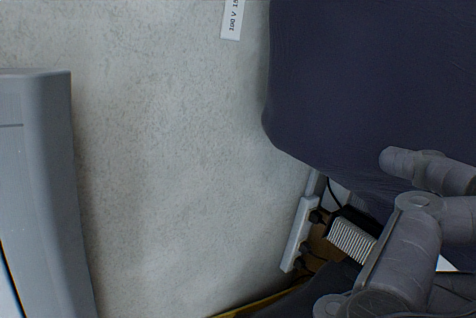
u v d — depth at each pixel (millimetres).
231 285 566
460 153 277
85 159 292
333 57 280
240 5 336
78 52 248
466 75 251
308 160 325
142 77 299
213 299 547
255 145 449
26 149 171
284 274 703
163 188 371
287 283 741
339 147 309
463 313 51
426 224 87
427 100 270
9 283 191
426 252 77
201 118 368
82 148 285
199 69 339
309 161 325
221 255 504
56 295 223
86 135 283
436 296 98
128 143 318
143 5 269
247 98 403
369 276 72
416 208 97
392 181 335
